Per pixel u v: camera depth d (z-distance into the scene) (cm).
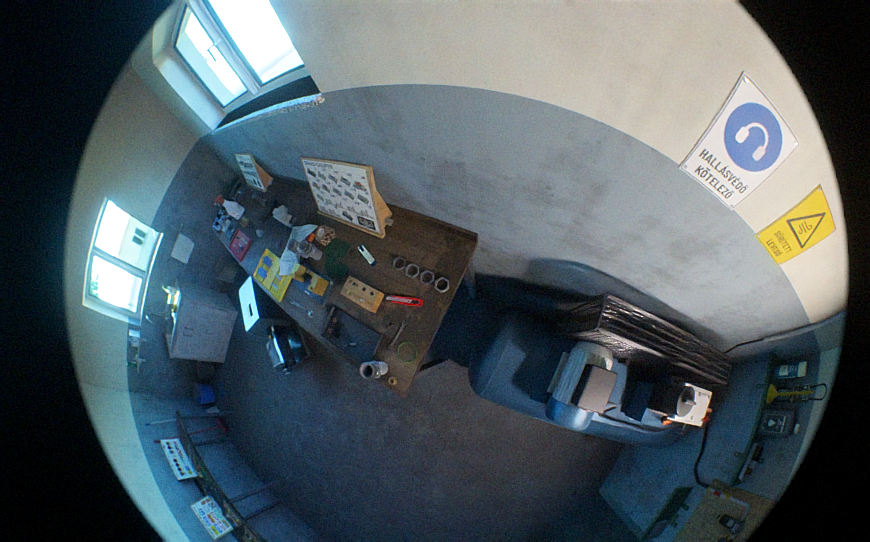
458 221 79.5
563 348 81.8
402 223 92.6
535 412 85.7
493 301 168.4
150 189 63.8
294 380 166.4
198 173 120.8
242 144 84.4
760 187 9.7
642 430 63.6
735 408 38.2
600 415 68.8
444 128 40.8
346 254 91.9
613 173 31.4
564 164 36.1
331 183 80.4
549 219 54.2
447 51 23.4
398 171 64.0
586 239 53.4
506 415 142.2
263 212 112.3
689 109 12.7
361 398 156.9
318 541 94.9
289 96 44.5
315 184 85.8
